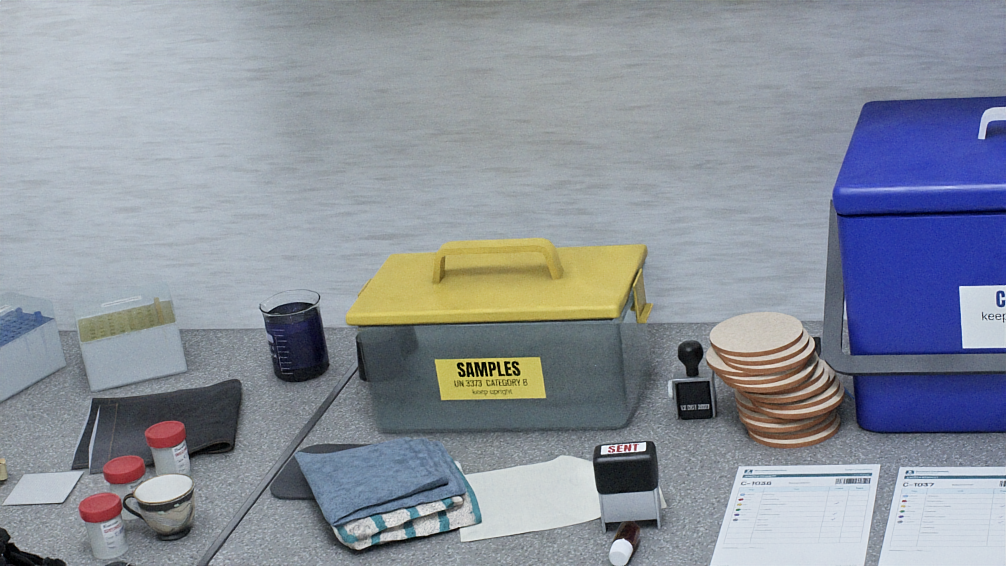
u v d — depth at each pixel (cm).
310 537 214.5
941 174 207.8
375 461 217.3
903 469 210.3
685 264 250.4
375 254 261.5
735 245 247.7
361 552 210.0
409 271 238.7
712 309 251.8
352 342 261.4
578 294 225.3
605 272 230.2
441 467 215.5
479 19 245.2
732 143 242.7
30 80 265.4
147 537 219.2
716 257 249.0
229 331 270.5
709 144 243.5
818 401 217.5
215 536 217.5
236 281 268.7
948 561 192.2
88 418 248.3
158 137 263.5
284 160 259.8
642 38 240.6
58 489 232.2
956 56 231.2
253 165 261.3
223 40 255.5
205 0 254.0
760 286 248.9
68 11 259.9
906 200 206.8
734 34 237.4
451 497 211.6
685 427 226.5
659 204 248.3
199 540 217.1
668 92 242.4
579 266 232.9
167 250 269.8
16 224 274.7
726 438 222.6
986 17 228.4
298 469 228.7
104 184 268.5
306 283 265.9
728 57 238.7
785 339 218.5
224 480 229.7
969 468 208.4
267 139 259.3
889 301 211.8
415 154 254.5
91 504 215.5
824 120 238.5
